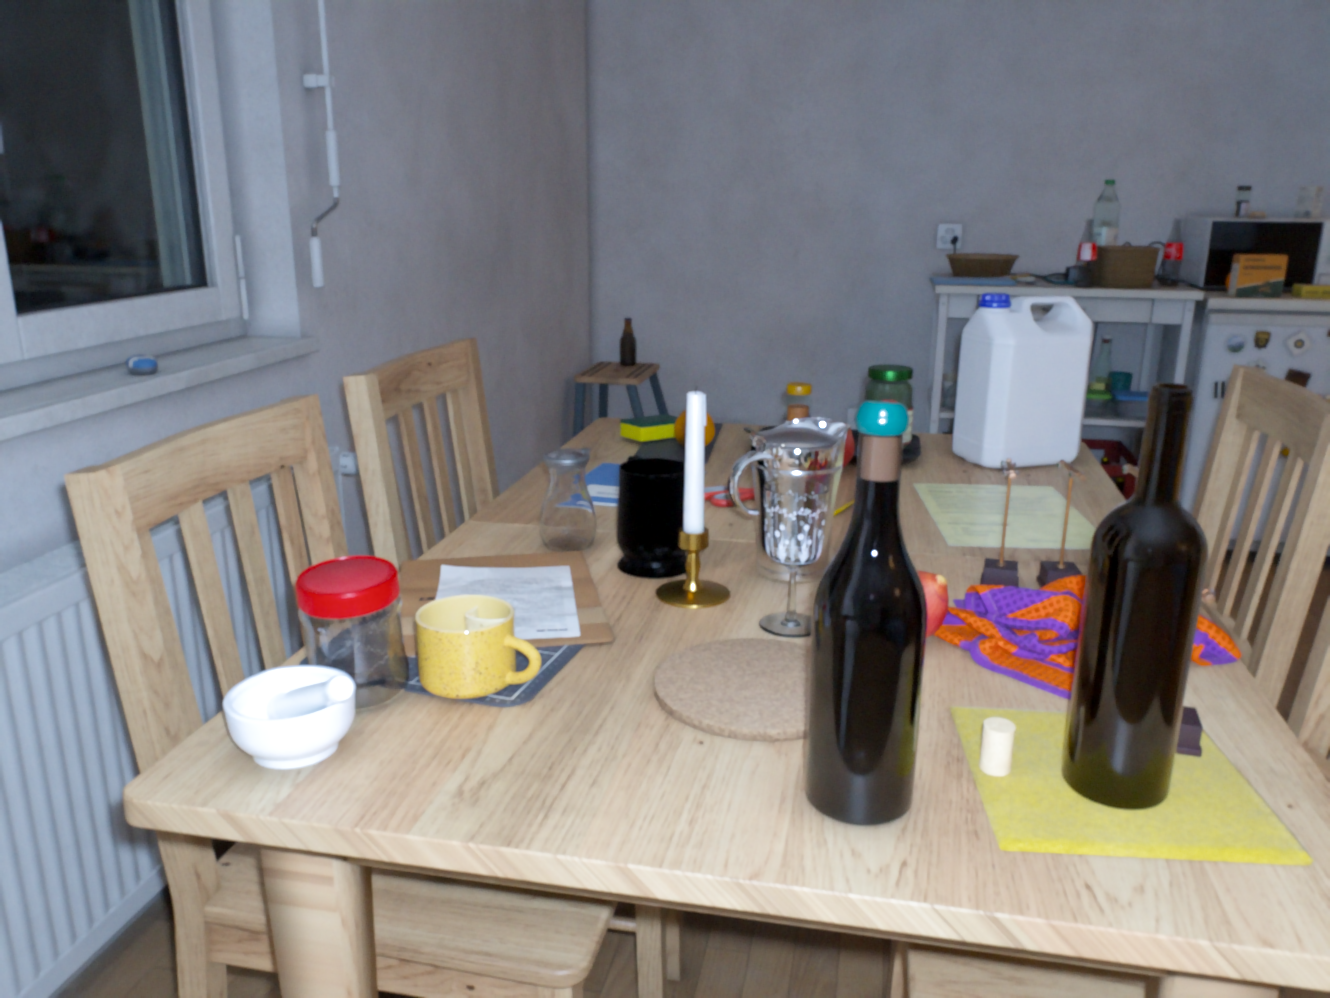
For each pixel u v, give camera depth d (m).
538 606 1.148
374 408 1.531
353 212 2.381
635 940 1.750
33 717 1.384
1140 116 3.723
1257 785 0.824
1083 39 3.694
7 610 1.330
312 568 0.938
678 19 3.944
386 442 1.561
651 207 4.153
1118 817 0.778
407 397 1.680
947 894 0.695
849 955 1.719
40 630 1.386
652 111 4.053
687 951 1.726
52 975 1.444
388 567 0.938
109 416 1.671
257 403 2.063
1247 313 3.311
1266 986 0.742
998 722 0.833
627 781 0.825
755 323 4.195
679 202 4.126
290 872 0.893
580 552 1.323
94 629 1.482
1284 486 1.443
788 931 1.773
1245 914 0.678
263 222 2.146
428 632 0.931
